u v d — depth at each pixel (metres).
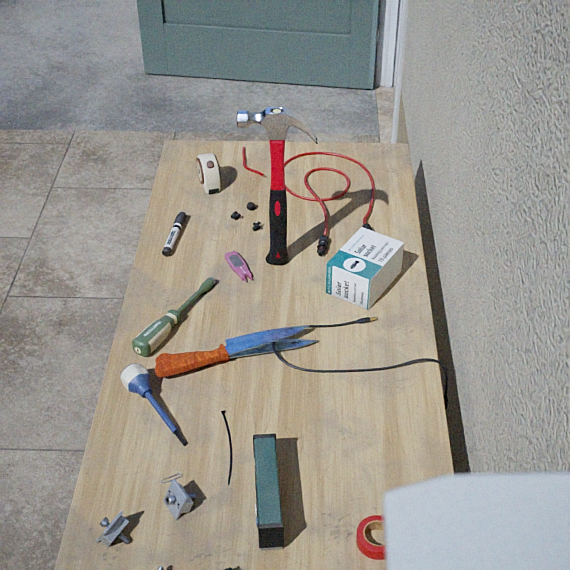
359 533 1.241
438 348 1.812
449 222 1.695
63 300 2.782
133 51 4.101
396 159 2.009
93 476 1.339
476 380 1.395
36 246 2.990
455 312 1.608
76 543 1.250
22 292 2.811
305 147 2.048
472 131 1.467
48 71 3.950
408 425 1.415
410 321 1.600
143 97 3.771
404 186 1.927
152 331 1.532
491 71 1.318
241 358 1.529
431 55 1.997
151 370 1.507
